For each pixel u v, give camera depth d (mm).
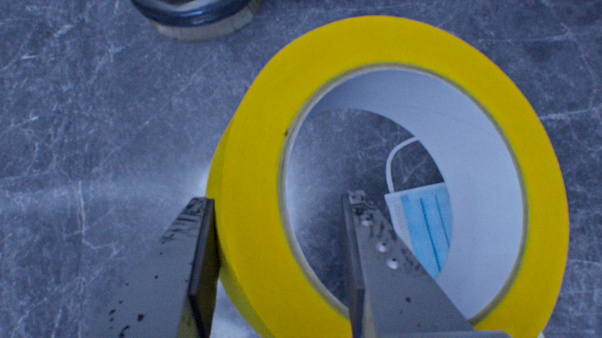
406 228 285
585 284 271
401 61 139
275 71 126
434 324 89
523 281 135
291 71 127
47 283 295
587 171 286
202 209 119
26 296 294
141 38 331
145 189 304
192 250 107
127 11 337
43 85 328
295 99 126
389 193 292
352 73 133
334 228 289
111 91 323
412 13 320
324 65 131
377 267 101
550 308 135
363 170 297
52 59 332
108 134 315
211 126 311
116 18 336
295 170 300
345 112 307
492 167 151
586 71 301
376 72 137
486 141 150
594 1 312
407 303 93
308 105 127
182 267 103
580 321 267
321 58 131
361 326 107
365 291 98
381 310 92
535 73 303
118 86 323
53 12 341
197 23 302
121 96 321
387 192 292
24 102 326
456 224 170
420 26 144
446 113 155
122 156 311
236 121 119
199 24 304
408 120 170
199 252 108
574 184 285
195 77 321
